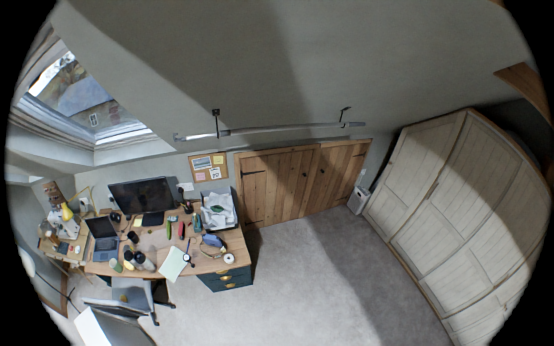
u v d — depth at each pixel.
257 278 1.532
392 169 1.732
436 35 0.206
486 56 0.169
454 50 0.232
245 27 0.231
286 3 0.188
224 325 1.054
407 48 0.291
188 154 1.191
